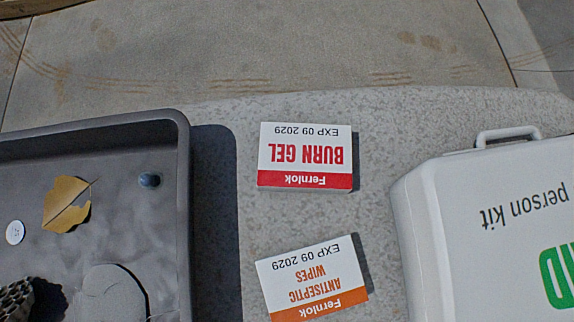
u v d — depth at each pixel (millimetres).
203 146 263
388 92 275
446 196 173
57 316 218
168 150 258
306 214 246
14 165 257
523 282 156
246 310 227
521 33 1201
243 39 1164
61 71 1159
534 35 1200
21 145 228
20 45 1220
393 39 1162
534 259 160
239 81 1111
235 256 238
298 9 1205
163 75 1127
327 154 236
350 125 266
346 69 1121
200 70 1128
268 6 1211
